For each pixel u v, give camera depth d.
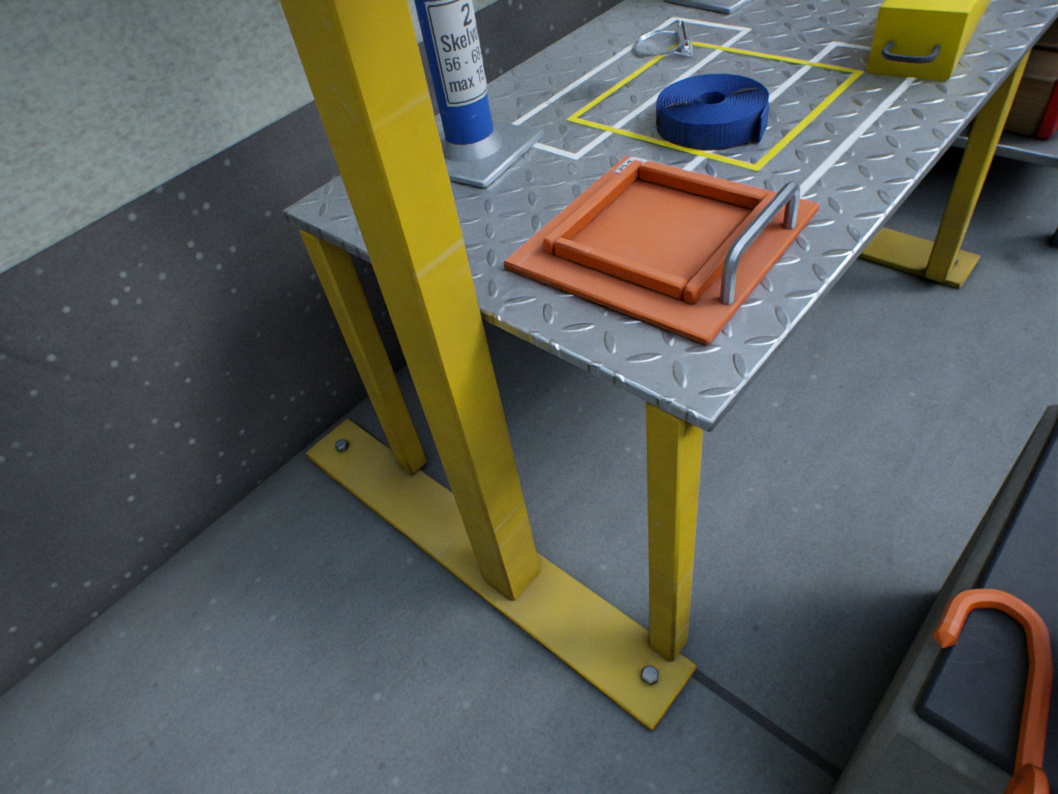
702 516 0.845
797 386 0.959
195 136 0.727
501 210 0.629
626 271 0.515
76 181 0.663
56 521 0.782
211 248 0.788
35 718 0.793
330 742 0.728
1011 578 0.426
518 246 0.588
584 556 0.832
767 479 0.866
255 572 0.885
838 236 0.535
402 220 0.443
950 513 0.798
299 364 0.949
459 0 0.591
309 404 0.991
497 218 0.621
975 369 0.932
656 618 0.675
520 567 0.768
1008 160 1.237
